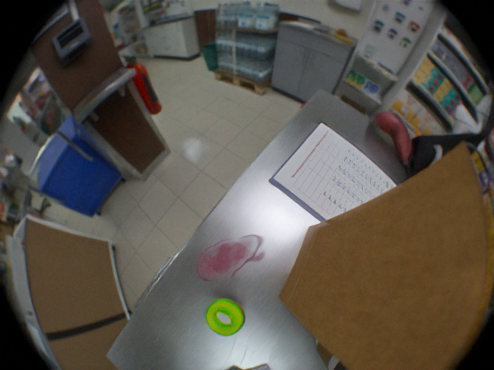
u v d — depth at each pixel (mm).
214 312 174
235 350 173
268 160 300
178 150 1361
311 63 1134
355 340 53
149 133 997
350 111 384
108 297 649
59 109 1504
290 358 167
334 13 744
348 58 924
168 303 196
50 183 453
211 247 237
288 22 905
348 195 276
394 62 772
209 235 244
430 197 53
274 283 220
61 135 403
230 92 1712
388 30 534
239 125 1493
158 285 206
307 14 907
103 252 811
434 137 216
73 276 434
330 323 84
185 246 235
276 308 205
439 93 459
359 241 111
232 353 170
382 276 68
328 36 793
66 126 573
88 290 505
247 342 180
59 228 441
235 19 994
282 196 274
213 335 182
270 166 295
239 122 1509
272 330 190
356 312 70
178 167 1294
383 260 74
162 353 154
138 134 910
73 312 294
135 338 157
